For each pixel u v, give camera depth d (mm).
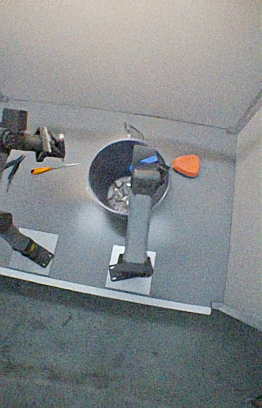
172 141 1162
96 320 1613
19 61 950
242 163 1046
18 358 1542
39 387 1489
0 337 1579
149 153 593
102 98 1127
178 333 1584
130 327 1599
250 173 946
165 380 1501
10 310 1630
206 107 1053
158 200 806
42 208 1078
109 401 1466
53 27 762
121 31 746
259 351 1537
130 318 1615
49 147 720
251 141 982
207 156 1139
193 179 1108
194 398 1463
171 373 1513
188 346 1560
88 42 812
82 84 1049
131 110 1181
